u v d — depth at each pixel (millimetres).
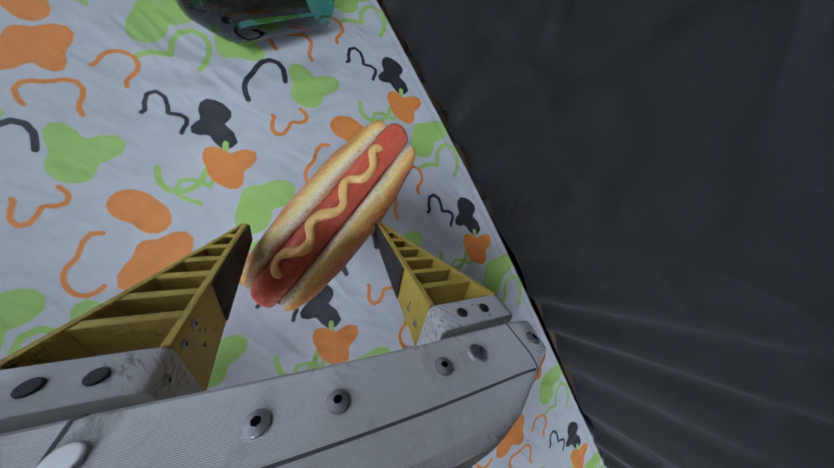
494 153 283
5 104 166
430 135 319
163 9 212
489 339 70
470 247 329
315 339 245
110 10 196
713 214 149
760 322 152
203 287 76
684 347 211
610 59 157
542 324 501
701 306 180
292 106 254
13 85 168
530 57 194
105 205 187
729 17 105
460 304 92
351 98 281
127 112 197
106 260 185
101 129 189
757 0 97
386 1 305
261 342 225
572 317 323
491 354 65
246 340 220
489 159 294
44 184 172
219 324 85
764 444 184
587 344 327
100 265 183
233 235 112
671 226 173
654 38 133
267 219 237
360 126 283
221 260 92
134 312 69
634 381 276
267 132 242
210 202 218
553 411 368
